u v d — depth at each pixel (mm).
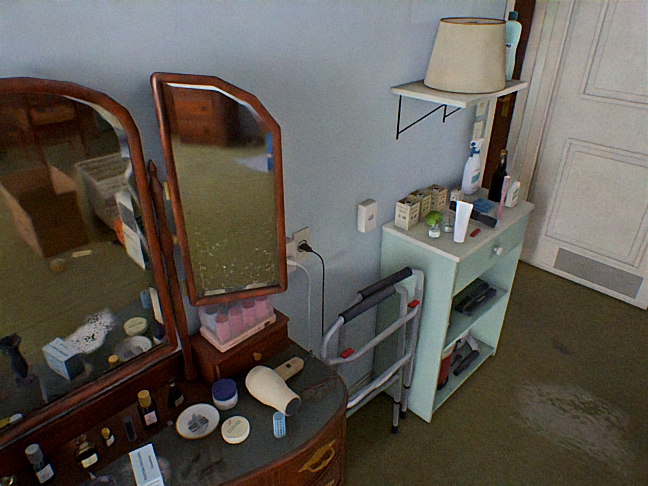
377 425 2154
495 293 2279
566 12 2644
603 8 2474
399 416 2192
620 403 2266
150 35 1013
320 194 1598
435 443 2073
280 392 1241
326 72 1417
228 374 1351
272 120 1090
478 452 2035
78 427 1205
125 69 1002
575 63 2666
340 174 1636
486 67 1539
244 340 1370
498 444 2070
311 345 1891
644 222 2707
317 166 1538
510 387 2351
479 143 2083
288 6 1237
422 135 1919
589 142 2761
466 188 2165
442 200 1984
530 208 2062
